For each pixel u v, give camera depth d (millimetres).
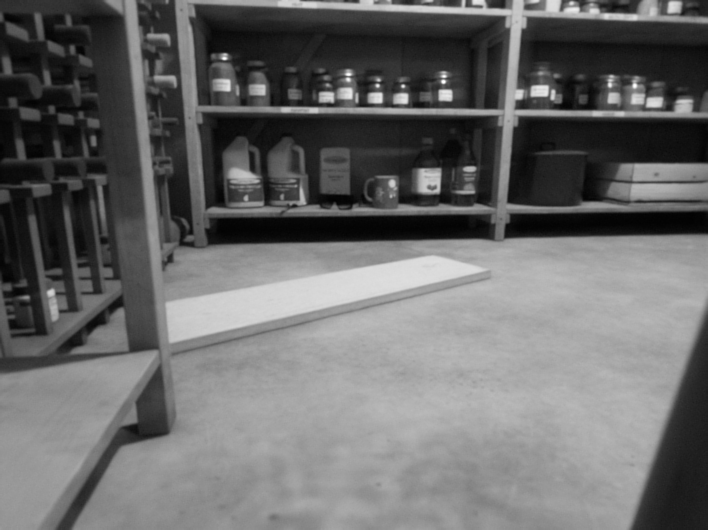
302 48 1929
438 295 1151
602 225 2245
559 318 994
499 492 487
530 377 735
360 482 501
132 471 518
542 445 565
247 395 679
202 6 1549
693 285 1242
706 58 2145
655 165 1872
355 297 1051
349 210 1755
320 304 1002
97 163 823
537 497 480
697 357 168
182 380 723
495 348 842
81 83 1061
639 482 502
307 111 1640
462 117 1840
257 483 499
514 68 1690
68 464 351
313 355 812
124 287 533
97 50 473
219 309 976
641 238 1911
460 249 1690
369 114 1698
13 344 694
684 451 170
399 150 2076
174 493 485
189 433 587
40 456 360
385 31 1868
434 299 1120
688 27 1798
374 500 475
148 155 527
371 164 2076
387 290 1104
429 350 833
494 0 1974
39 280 709
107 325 949
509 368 765
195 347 836
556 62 2067
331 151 1872
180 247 1715
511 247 1727
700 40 2008
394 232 2040
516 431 593
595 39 1994
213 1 1524
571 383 716
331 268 1413
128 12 474
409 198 2134
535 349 839
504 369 761
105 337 888
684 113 1810
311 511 461
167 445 563
